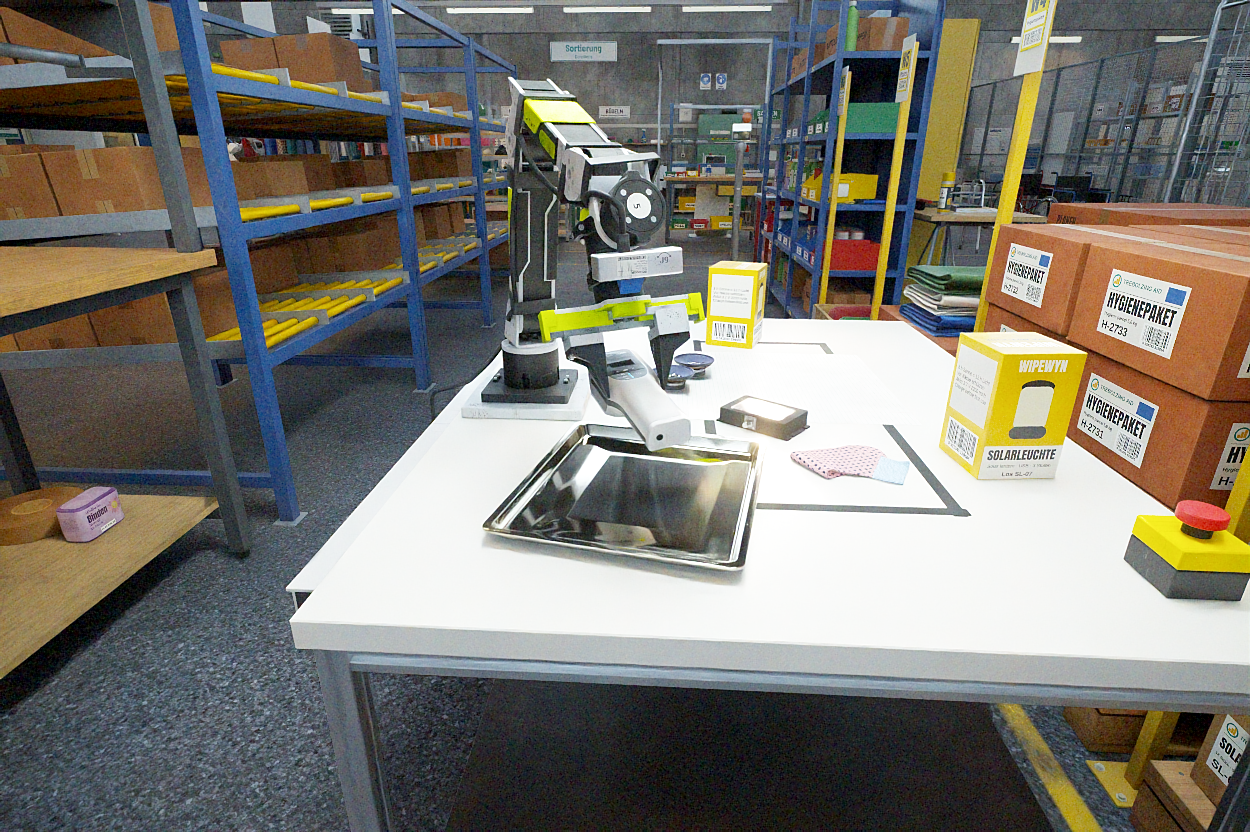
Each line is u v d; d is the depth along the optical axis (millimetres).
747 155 9364
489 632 596
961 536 742
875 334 1579
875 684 607
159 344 2003
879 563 692
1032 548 720
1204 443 1093
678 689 1182
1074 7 12319
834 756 1052
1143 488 1209
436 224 4560
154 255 1600
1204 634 591
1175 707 591
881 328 1634
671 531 742
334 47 2990
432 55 13220
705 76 13090
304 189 2927
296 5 12998
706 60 12992
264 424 2030
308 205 2233
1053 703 597
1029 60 1656
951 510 796
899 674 584
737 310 1434
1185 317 1103
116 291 1473
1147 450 1200
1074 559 700
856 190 3874
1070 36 12519
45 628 1387
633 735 1088
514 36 13020
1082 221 2350
